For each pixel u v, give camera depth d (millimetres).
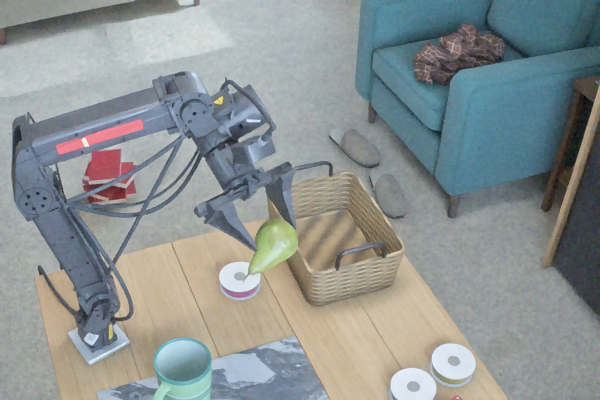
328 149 2964
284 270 1429
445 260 2491
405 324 1322
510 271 2445
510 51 2705
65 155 1006
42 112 3208
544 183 2794
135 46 3631
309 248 1462
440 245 2546
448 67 2497
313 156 2931
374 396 1208
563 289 2376
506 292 2374
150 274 1425
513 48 2707
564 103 2389
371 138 3018
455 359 1230
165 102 1002
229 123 1062
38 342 2251
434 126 2473
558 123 2446
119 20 3856
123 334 1302
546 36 2501
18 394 2104
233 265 1407
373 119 3083
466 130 2320
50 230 1081
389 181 2701
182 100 1006
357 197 1485
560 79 2311
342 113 3155
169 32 3734
